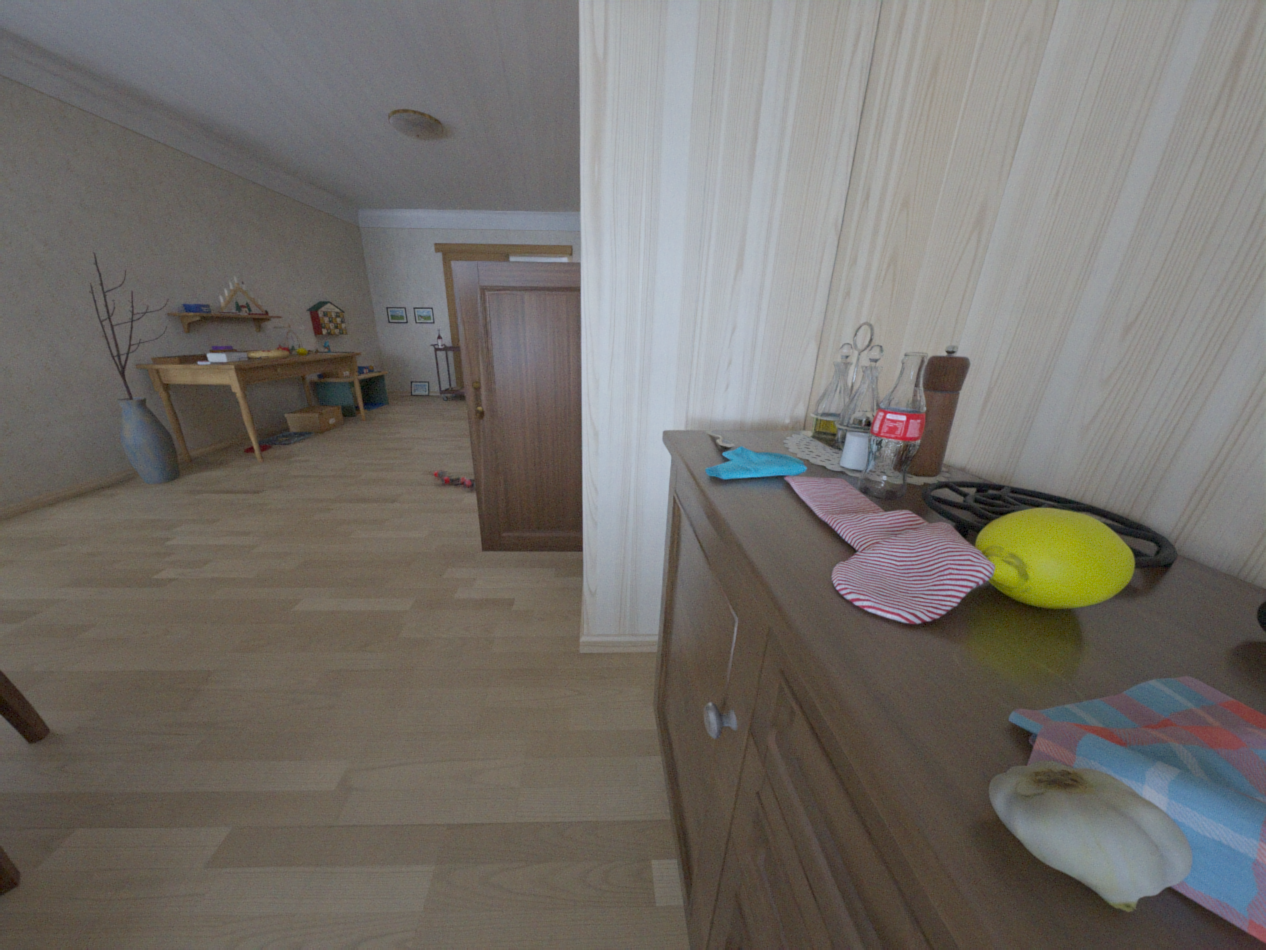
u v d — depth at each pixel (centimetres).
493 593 159.2
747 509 44.7
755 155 86.6
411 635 136.9
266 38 213.3
